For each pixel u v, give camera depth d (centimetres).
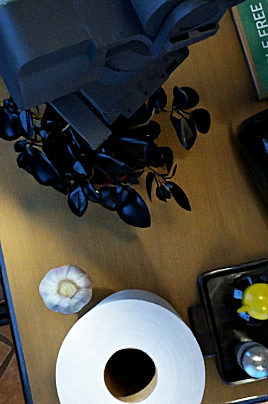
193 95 65.1
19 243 75.7
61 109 49.3
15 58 34.4
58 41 34.4
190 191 75.9
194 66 77.5
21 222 76.0
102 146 59.1
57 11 34.7
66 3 34.9
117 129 64.2
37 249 75.6
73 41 34.5
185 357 51.4
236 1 35.1
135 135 62.9
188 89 65.3
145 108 59.2
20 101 37.8
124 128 66.7
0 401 144.4
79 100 49.7
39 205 76.2
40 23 34.4
